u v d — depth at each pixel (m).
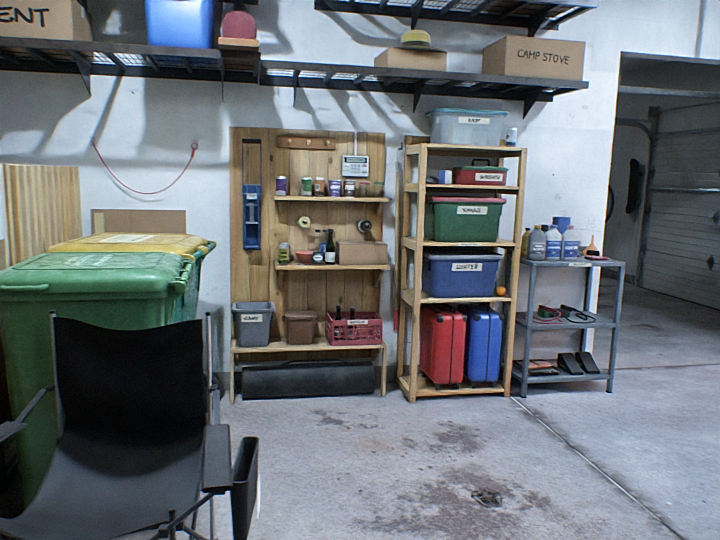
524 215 4.047
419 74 3.319
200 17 2.928
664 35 4.027
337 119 3.684
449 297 3.693
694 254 7.075
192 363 2.056
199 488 2.000
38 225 2.773
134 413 2.074
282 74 3.573
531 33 3.775
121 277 2.088
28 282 2.014
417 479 2.772
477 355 3.767
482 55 3.768
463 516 2.475
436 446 3.120
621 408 3.710
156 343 2.035
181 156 3.538
